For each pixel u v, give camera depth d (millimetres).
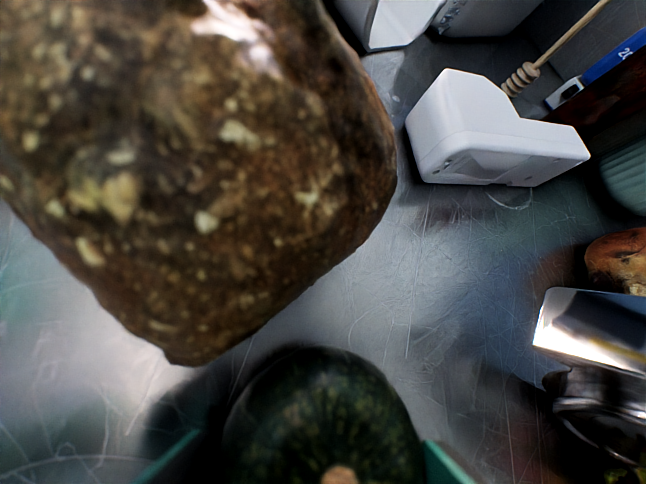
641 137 223
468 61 265
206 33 56
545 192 222
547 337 127
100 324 102
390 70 220
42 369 93
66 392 93
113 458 90
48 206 57
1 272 99
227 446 73
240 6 74
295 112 64
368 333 133
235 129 58
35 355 94
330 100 82
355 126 81
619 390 111
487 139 153
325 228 72
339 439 71
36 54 51
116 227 57
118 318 70
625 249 178
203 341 74
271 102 61
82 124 53
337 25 221
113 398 96
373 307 138
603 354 111
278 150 64
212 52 56
